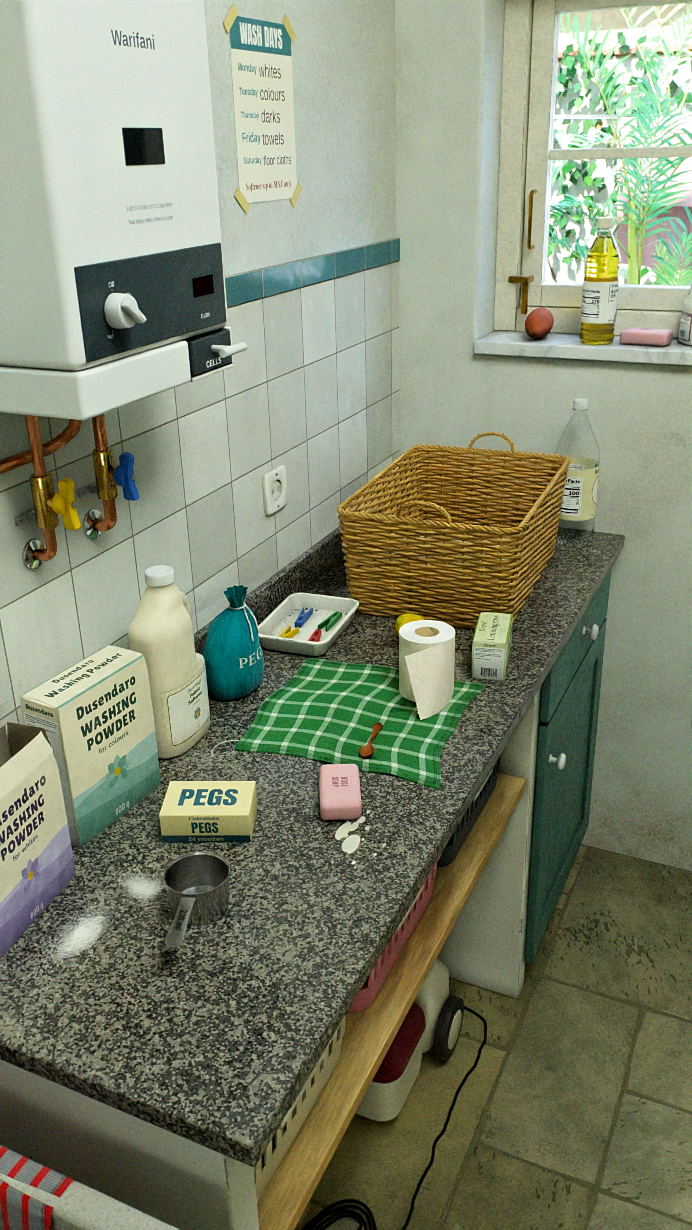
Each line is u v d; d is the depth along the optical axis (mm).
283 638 1846
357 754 1548
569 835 2494
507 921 2196
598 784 2678
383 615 1997
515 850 2113
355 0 1993
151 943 1191
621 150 2222
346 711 1667
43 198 1089
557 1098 2036
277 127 1800
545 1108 2015
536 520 1940
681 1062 2106
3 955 1180
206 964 1158
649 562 2386
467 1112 2012
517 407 2378
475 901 2212
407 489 2290
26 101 1052
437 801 1434
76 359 1158
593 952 2399
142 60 1175
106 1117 1051
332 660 1837
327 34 1914
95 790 1361
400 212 2319
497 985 2280
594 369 2269
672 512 2318
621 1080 2070
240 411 1823
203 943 1189
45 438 1373
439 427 2481
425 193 2278
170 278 1285
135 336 1239
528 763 2016
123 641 1607
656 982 2309
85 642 1520
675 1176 1876
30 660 1415
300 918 1223
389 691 1725
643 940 2430
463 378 2407
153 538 1638
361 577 1972
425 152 2244
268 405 1911
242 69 1674
